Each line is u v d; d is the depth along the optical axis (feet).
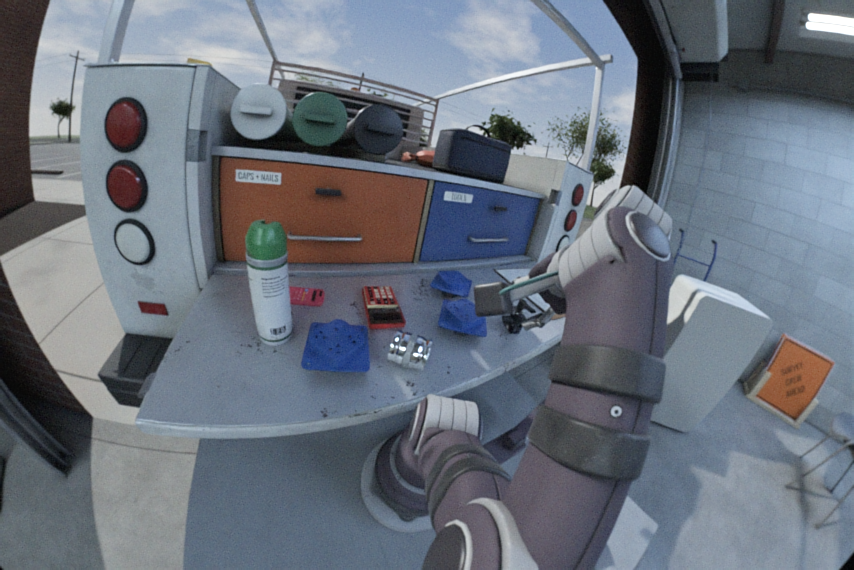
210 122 1.249
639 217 0.243
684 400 1.936
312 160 1.746
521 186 3.676
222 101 1.366
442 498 0.228
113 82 0.663
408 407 0.924
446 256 2.710
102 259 0.869
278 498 0.537
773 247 2.239
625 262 0.224
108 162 0.793
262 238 0.895
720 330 1.750
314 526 0.462
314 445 0.895
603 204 0.379
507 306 0.462
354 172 1.957
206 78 1.031
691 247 4.588
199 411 0.524
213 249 1.524
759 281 2.506
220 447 0.655
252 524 0.363
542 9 2.211
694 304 2.156
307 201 1.844
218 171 1.434
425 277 2.262
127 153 0.868
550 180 3.164
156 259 1.138
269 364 0.909
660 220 0.294
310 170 1.782
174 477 0.821
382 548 0.425
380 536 0.483
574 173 3.100
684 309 2.369
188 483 0.860
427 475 0.337
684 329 2.189
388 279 2.088
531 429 0.200
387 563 0.355
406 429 0.683
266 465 0.680
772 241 2.281
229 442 0.708
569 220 3.306
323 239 1.894
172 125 1.004
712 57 1.961
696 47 2.045
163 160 1.031
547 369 3.975
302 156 1.700
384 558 0.378
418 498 0.506
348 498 0.647
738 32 2.013
